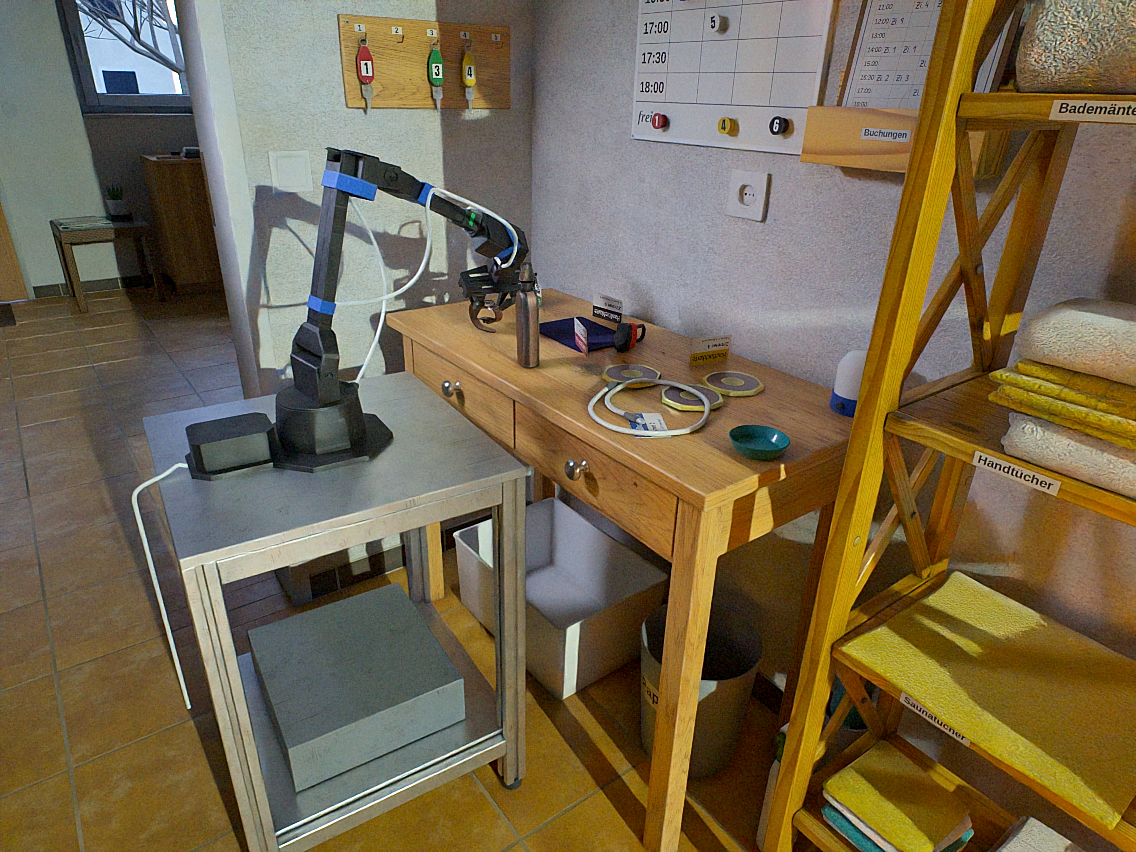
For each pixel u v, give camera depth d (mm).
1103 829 711
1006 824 1060
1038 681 869
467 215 1193
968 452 730
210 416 1249
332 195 1041
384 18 1480
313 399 1112
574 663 1569
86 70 4231
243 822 1073
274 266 1540
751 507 1047
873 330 763
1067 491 665
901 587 1038
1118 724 811
